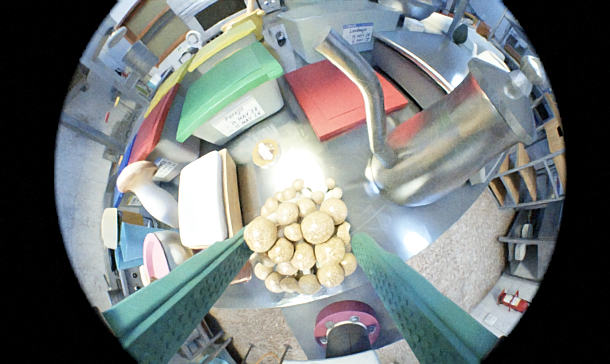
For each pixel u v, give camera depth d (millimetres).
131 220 125
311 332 220
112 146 153
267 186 167
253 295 127
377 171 131
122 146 190
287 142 181
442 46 112
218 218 114
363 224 135
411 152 82
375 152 79
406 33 131
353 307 211
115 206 119
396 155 96
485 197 693
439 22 252
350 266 80
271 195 163
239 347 647
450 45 113
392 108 160
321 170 161
